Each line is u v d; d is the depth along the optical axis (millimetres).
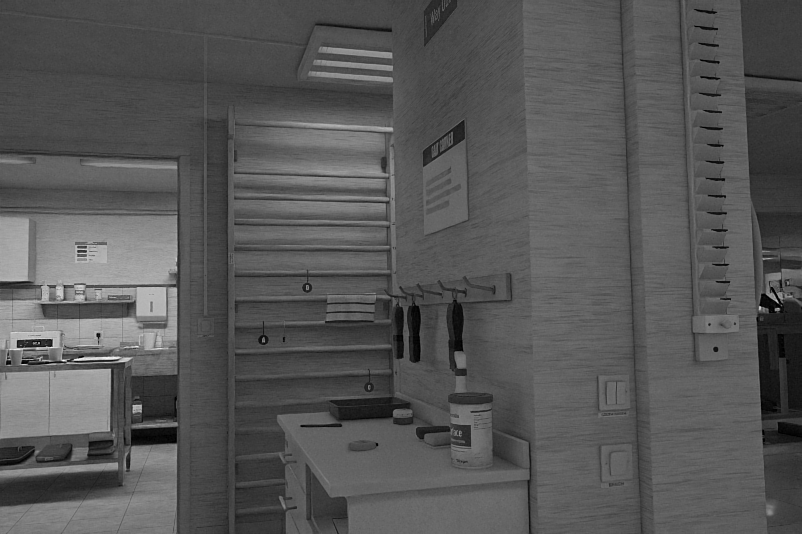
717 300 1725
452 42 2224
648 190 1741
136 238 7173
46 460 4909
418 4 2575
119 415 5018
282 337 3808
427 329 2475
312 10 2998
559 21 1761
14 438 6285
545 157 1725
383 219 4106
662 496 1695
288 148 3982
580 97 1763
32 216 6924
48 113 3653
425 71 2495
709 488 1732
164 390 7142
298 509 2285
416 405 2528
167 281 7227
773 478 4867
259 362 3860
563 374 1700
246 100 3935
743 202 1816
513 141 1786
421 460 1801
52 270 6941
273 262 3917
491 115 1923
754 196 6815
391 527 1602
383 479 1602
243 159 3909
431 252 2431
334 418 2556
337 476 1640
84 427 6387
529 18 1739
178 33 3187
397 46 2855
